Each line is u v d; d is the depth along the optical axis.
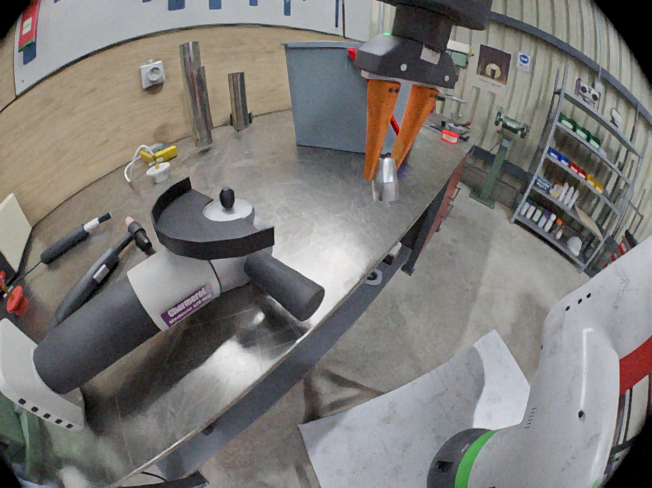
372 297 1.055
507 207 2.131
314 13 0.661
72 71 0.233
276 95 0.852
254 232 0.143
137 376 0.152
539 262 1.469
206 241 0.132
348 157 0.492
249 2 0.469
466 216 1.912
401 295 1.284
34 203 0.315
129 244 0.279
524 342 0.968
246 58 0.647
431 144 0.635
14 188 0.228
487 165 2.211
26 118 0.176
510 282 1.323
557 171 1.485
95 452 0.080
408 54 0.115
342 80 0.397
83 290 0.192
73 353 0.091
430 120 0.986
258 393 0.732
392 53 0.113
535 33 0.711
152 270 0.149
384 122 0.173
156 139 0.592
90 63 0.266
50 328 0.139
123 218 0.329
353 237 0.294
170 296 0.151
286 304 0.173
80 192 0.441
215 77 0.617
